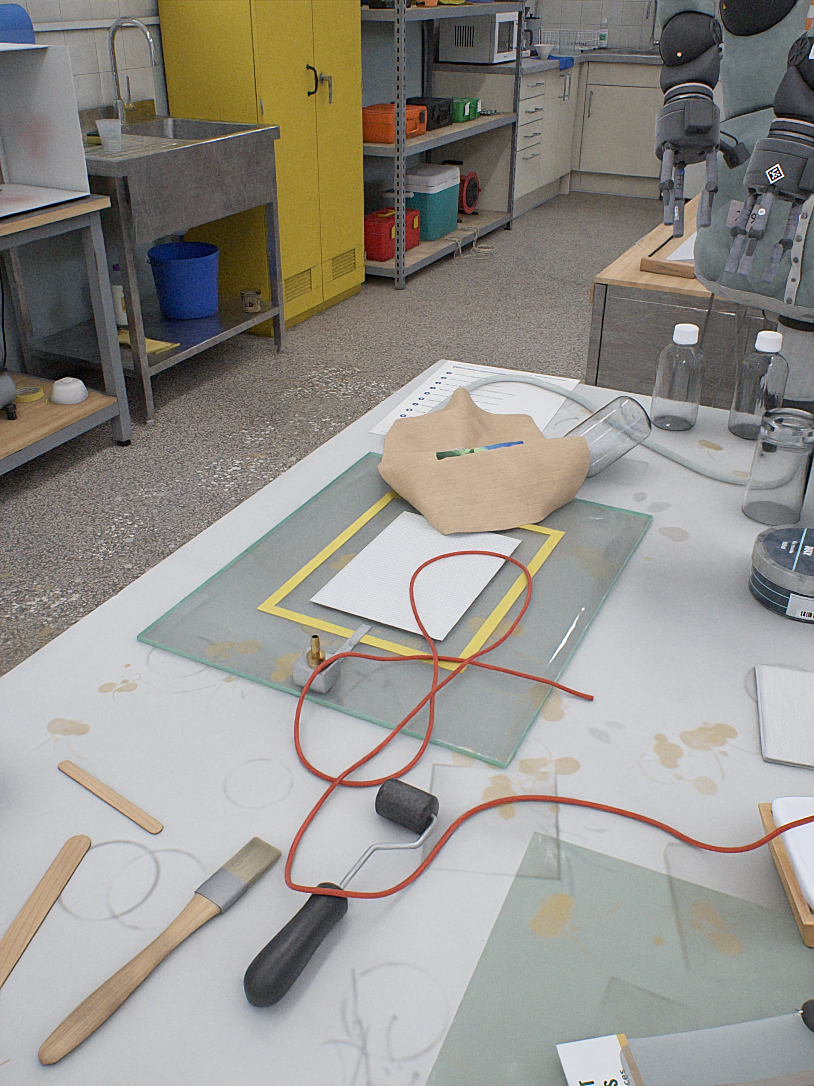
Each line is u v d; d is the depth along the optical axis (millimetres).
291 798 718
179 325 3733
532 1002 577
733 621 916
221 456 3195
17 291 3404
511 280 5022
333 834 688
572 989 584
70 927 620
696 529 1066
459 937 615
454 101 5124
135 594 950
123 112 3634
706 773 742
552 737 776
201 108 3875
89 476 3064
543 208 6538
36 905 633
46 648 874
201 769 743
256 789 725
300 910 606
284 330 4030
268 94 3776
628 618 919
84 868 661
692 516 1092
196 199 3324
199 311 3791
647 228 6050
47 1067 541
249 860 659
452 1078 537
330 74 4123
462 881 653
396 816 683
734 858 672
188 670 847
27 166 2922
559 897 642
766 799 720
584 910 634
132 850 675
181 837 685
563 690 820
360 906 635
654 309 2357
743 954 606
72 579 2549
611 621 915
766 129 1491
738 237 1229
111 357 3095
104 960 600
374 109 4737
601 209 6522
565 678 841
